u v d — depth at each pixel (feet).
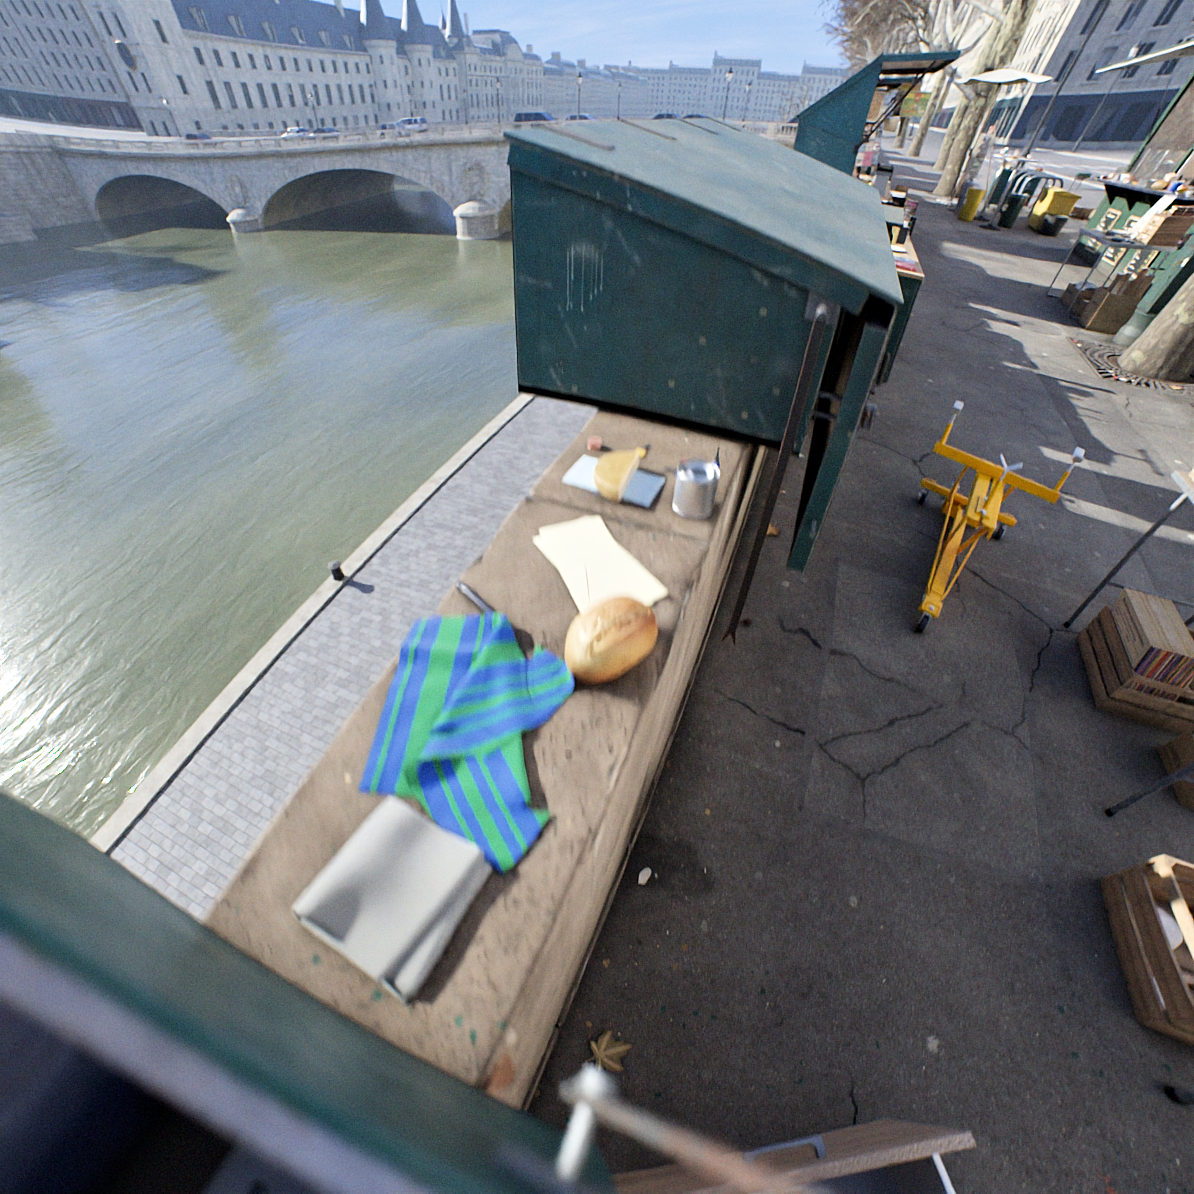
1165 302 14.819
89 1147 1.138
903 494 8.839
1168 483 9.745
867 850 4.862
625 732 2.369
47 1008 0.487
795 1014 3.936
